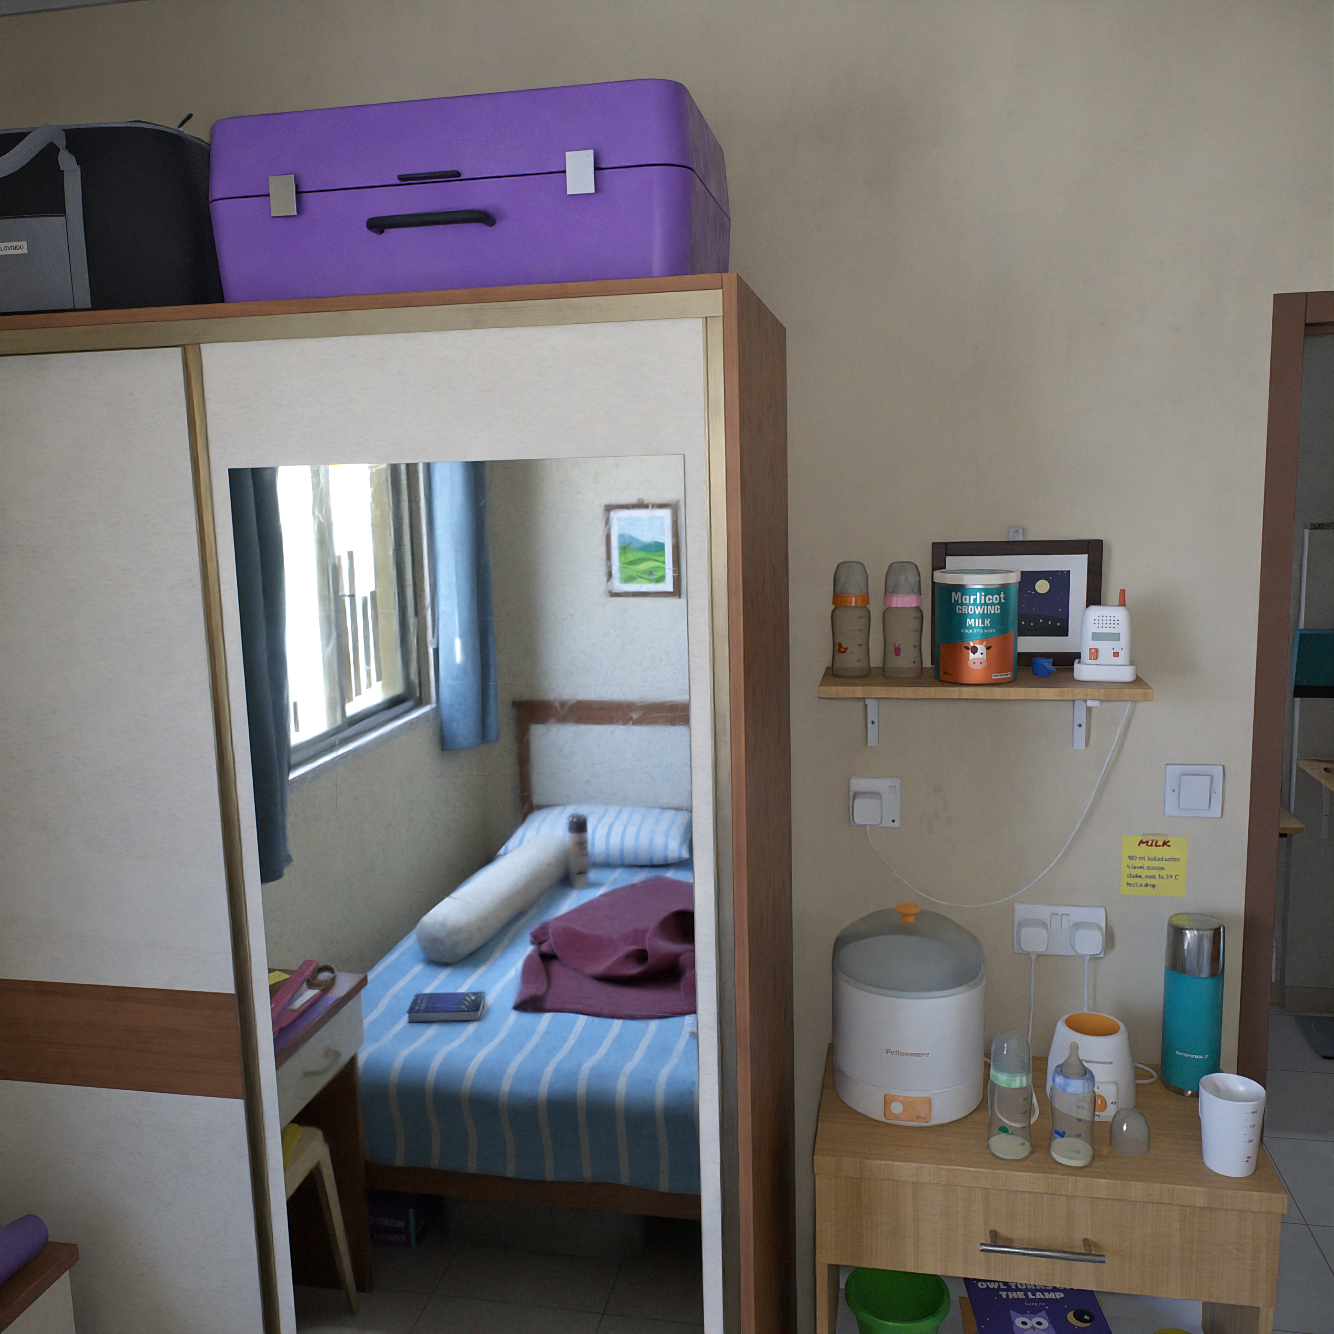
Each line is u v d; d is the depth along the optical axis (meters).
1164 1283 1.713
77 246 1.720
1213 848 1.950
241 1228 1.772
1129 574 1.912
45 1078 1.797
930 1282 2.026
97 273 1.729
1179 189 1.815
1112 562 1.914
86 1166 1.810
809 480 1.987
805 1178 2.176
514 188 1.519
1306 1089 3.552
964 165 1.868
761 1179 1.659
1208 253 1.820
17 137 1.726
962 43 1.843
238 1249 1.779
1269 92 1.772
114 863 1.720
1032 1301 1.986
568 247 1.521
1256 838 1.931
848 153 1.899
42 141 1.663
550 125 1.502
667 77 1.935
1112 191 1.833
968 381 1.915
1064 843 1.996
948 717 2.001
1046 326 1.880
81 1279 1.843
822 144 1.904
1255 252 1.808
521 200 1.520
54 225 1.715
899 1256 1.786
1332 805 3.943
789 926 2.042
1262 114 1.779
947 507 1.951
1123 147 1.821
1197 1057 1.883
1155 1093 1.914
